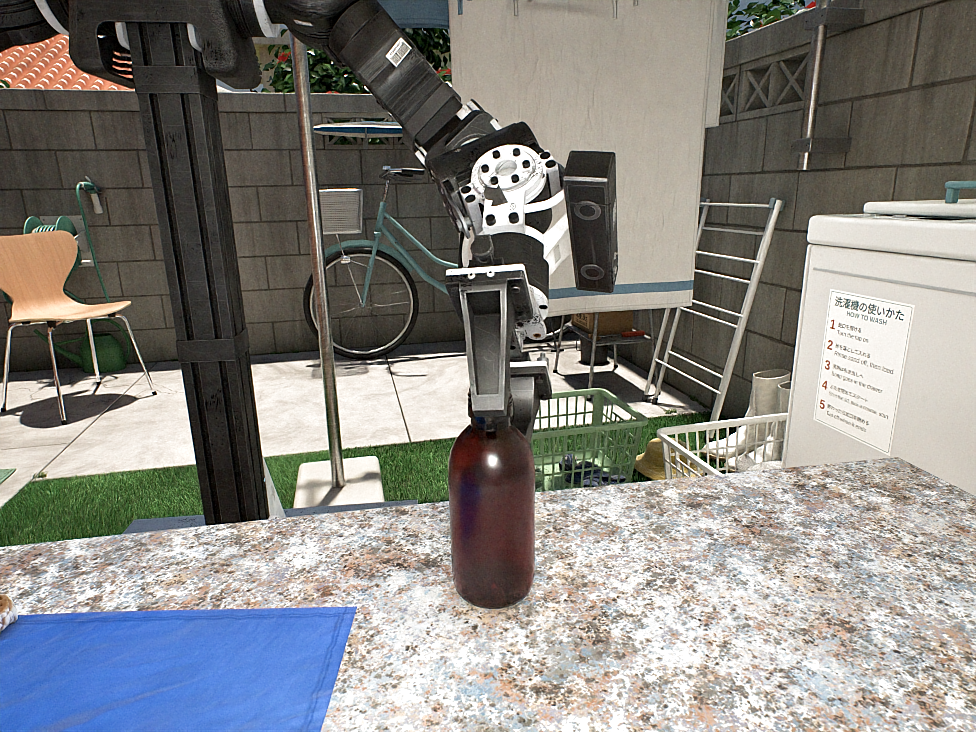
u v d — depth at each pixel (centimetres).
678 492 54.9
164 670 35.6
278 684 34.4
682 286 196.7
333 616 39.7
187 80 63.8
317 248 170.4
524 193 44.5
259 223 371.6
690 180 188.5
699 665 35.2
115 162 347.7
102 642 37.9
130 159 348.8
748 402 254.4
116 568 45.5
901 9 172.6
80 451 249.0
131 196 353.6
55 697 33.9
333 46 64.8
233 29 62.3
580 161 40.9
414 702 33.1
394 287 398.6
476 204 46.3
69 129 339.1
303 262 382.6
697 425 192.4
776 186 228.4
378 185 380.6
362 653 36.6
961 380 98.1
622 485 56.4
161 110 64.4
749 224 245.0
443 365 359.3
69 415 290.0
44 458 243.1
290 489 215.7
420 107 66.2
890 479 56.6
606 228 43.6
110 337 358.8
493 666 35.4
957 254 96.8
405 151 378.9
